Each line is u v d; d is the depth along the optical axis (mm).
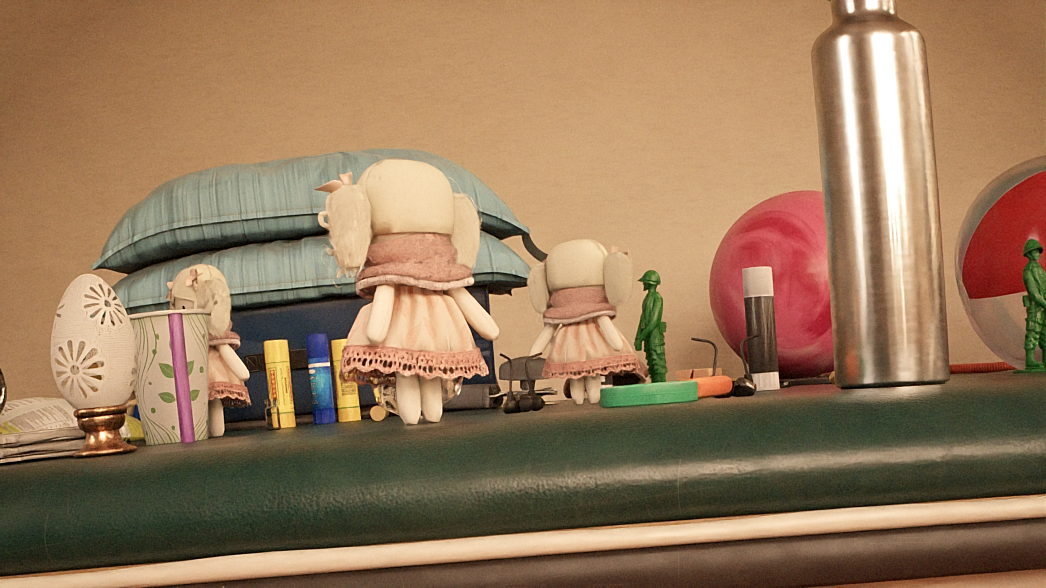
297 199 1447
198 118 2216
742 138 2221
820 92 770
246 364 1497
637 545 615
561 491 607
